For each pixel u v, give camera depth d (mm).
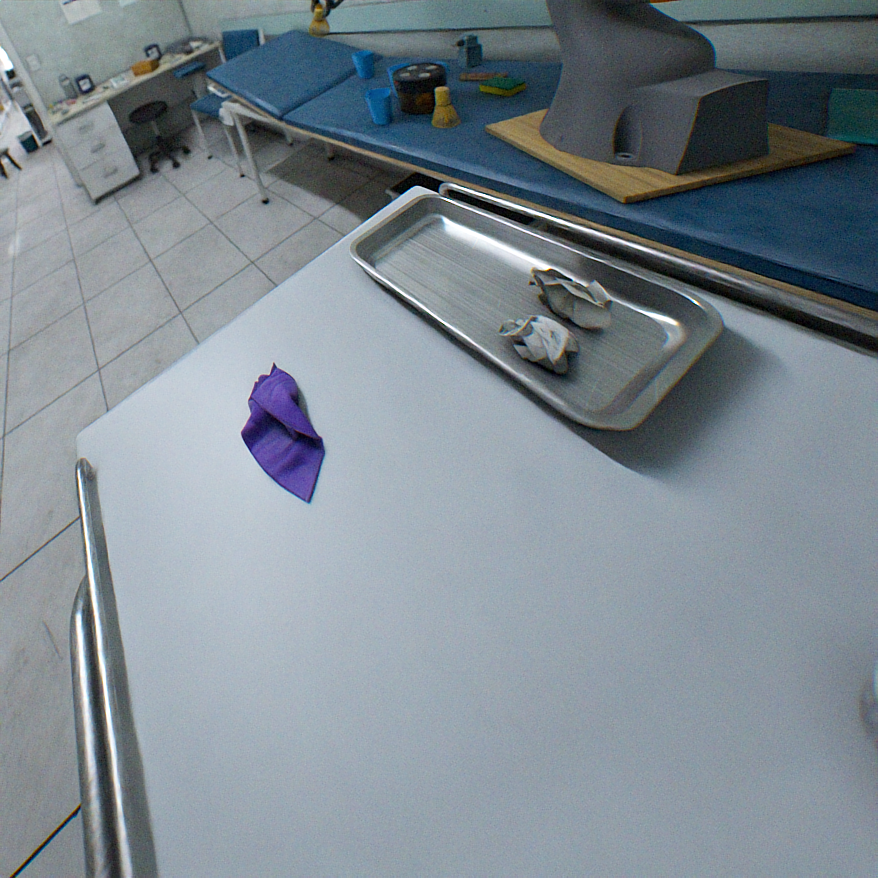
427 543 239
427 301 372
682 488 223
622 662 184
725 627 183
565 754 171
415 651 207
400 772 180
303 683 211
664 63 587
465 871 158
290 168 2228
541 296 322
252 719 207
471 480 257
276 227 1814
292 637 226
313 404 332
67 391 1424
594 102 662
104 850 220
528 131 808
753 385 249
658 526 214
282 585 246
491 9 1143
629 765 164
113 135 2650
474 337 306
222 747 203
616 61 622
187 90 3308
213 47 2802
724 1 766
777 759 155
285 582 246
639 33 608
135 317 1630
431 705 192
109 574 281
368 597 229
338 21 1706
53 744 731
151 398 391
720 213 538
